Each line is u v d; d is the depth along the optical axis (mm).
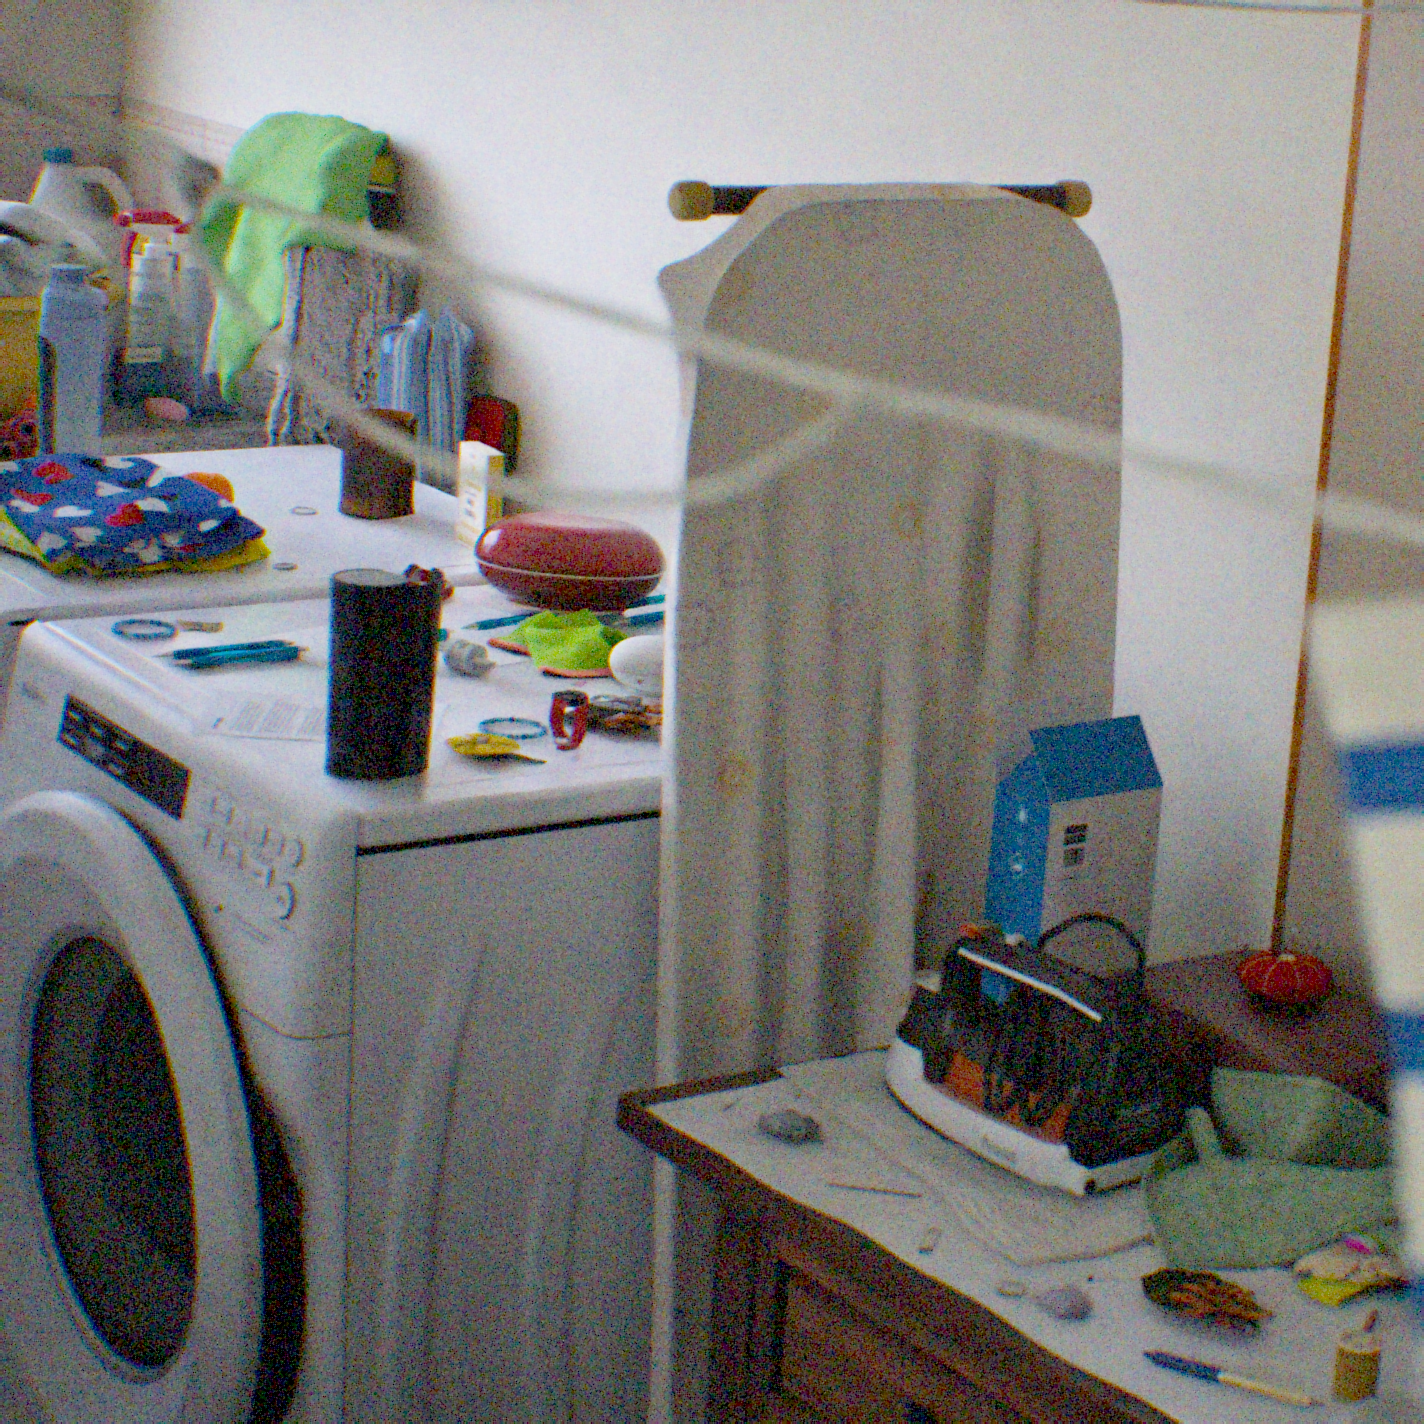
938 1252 2579
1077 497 3143
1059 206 3131
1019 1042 2752
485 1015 2928
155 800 3019
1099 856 2982
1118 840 2993
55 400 3771
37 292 4429
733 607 2930
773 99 3692
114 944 3045
